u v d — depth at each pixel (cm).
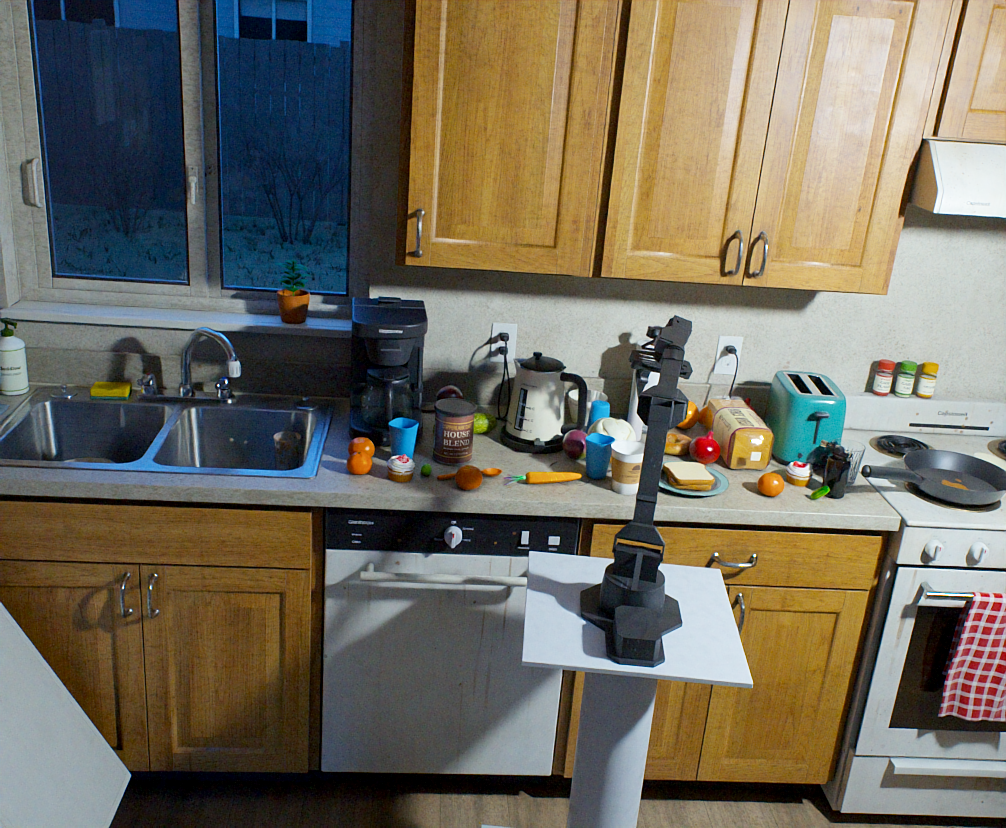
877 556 254.1
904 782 272.4
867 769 270.1
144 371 284.3
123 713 254.3
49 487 229.2
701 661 195.6
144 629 246.2
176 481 233.2
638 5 228.7
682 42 232.2
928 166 242.7
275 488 233.7
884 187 246.9
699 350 294.6
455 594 248.9
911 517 246.0
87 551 237.9
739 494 250.6
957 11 235.5
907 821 282.2
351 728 261.0
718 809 280.2
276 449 271.2
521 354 291.6
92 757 239.9
